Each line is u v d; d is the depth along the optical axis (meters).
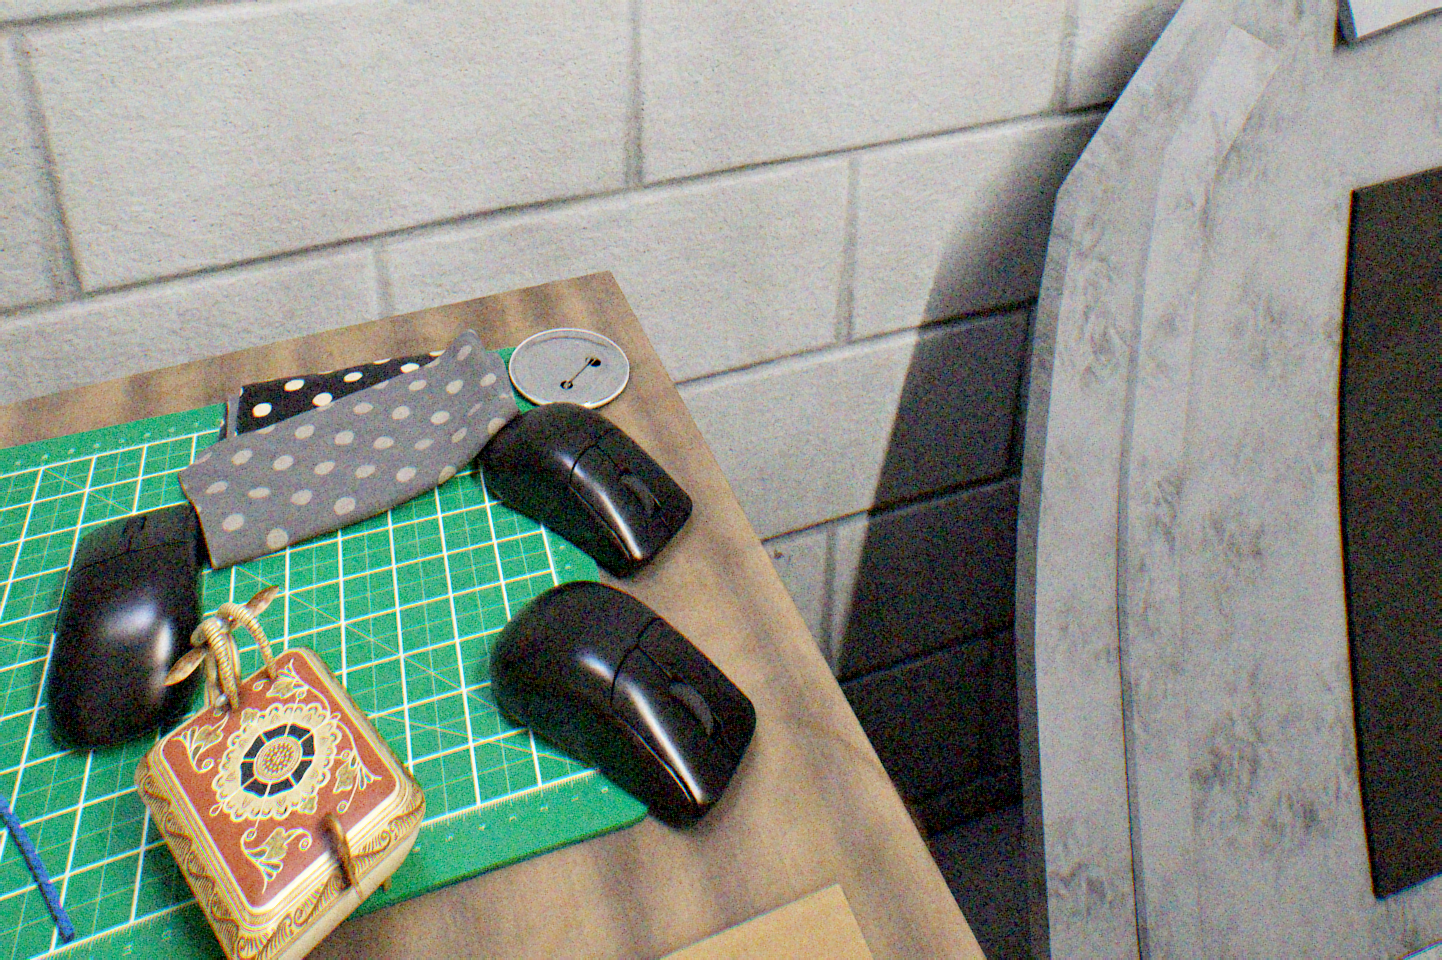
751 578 0.618
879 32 0.997
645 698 0.519
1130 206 0.987
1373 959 1.185
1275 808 1.126
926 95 1.038
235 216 0.860
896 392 1.152
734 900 0.487
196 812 0.469
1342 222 1.109
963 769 1.384
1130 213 0.989
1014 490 1.259
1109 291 0.992
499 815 0.512
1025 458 1.003
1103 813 1.043
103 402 0.741
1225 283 1.049
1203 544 1.073
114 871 0.499
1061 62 1.080
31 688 0.570
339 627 0.591
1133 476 1.021
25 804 0.524
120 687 0.542
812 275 1.066
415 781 0.484
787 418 1.116
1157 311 1.007
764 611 0.601
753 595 0.609
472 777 0.526
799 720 0.551
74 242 0.828
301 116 0.850
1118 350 1.005
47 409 0.737
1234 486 1.083
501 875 0.495
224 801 0.470
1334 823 1.161
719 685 0.539
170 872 0.498
